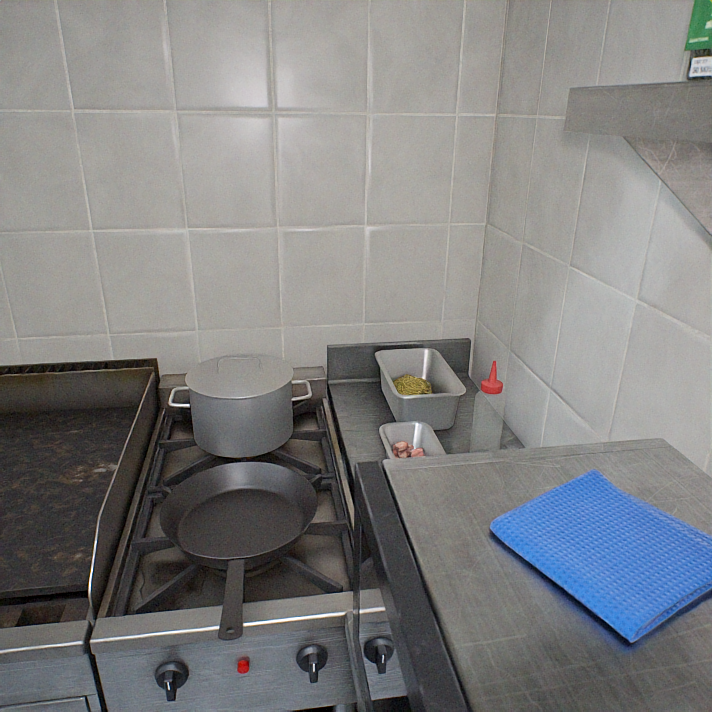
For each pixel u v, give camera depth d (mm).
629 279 904
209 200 1345
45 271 1349
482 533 560
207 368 1257
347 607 848
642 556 516
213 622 820
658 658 434
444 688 412
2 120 1219
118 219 1330
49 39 1177
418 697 415
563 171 1083
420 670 425
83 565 918
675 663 430
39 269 1345
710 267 739
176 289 1412
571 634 453
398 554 535
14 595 874
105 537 917
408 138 1360
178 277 1402
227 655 845
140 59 1215
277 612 838
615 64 910
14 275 1342
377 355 1450
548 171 1138
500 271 1393
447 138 1373
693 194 562
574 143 1040
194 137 1289
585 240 1021
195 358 1487
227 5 1202
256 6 1211
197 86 1251
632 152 881
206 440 1208
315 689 900
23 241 1317
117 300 1400
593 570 499
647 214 854
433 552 536
